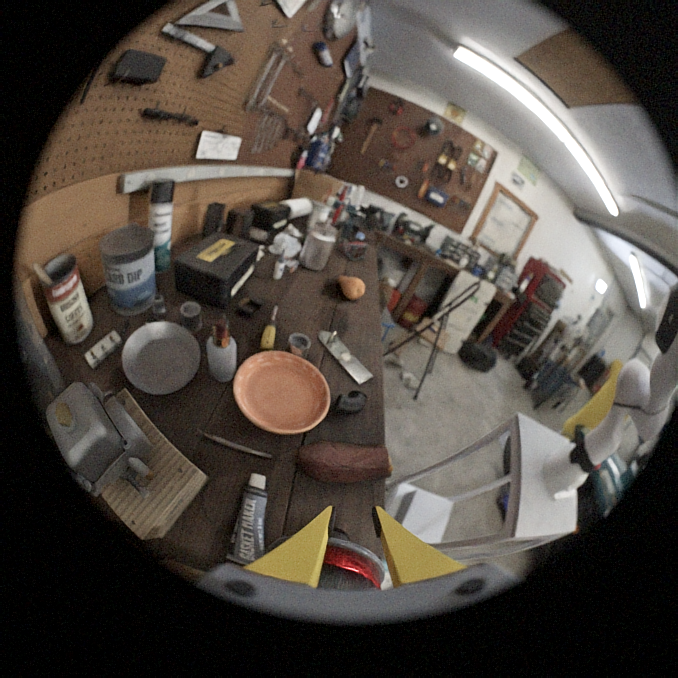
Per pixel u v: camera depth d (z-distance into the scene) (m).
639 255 0.994
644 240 0.697
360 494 0.215
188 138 0.376
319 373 0.368
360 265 0.964
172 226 0.495
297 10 0.264
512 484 0.259
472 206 2.233
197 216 0.607
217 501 0.131
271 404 0.295
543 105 0.773
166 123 0.270
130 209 0.298
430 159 2.040
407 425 1.354
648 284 1.023
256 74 0.433
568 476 0.175
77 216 0.138
